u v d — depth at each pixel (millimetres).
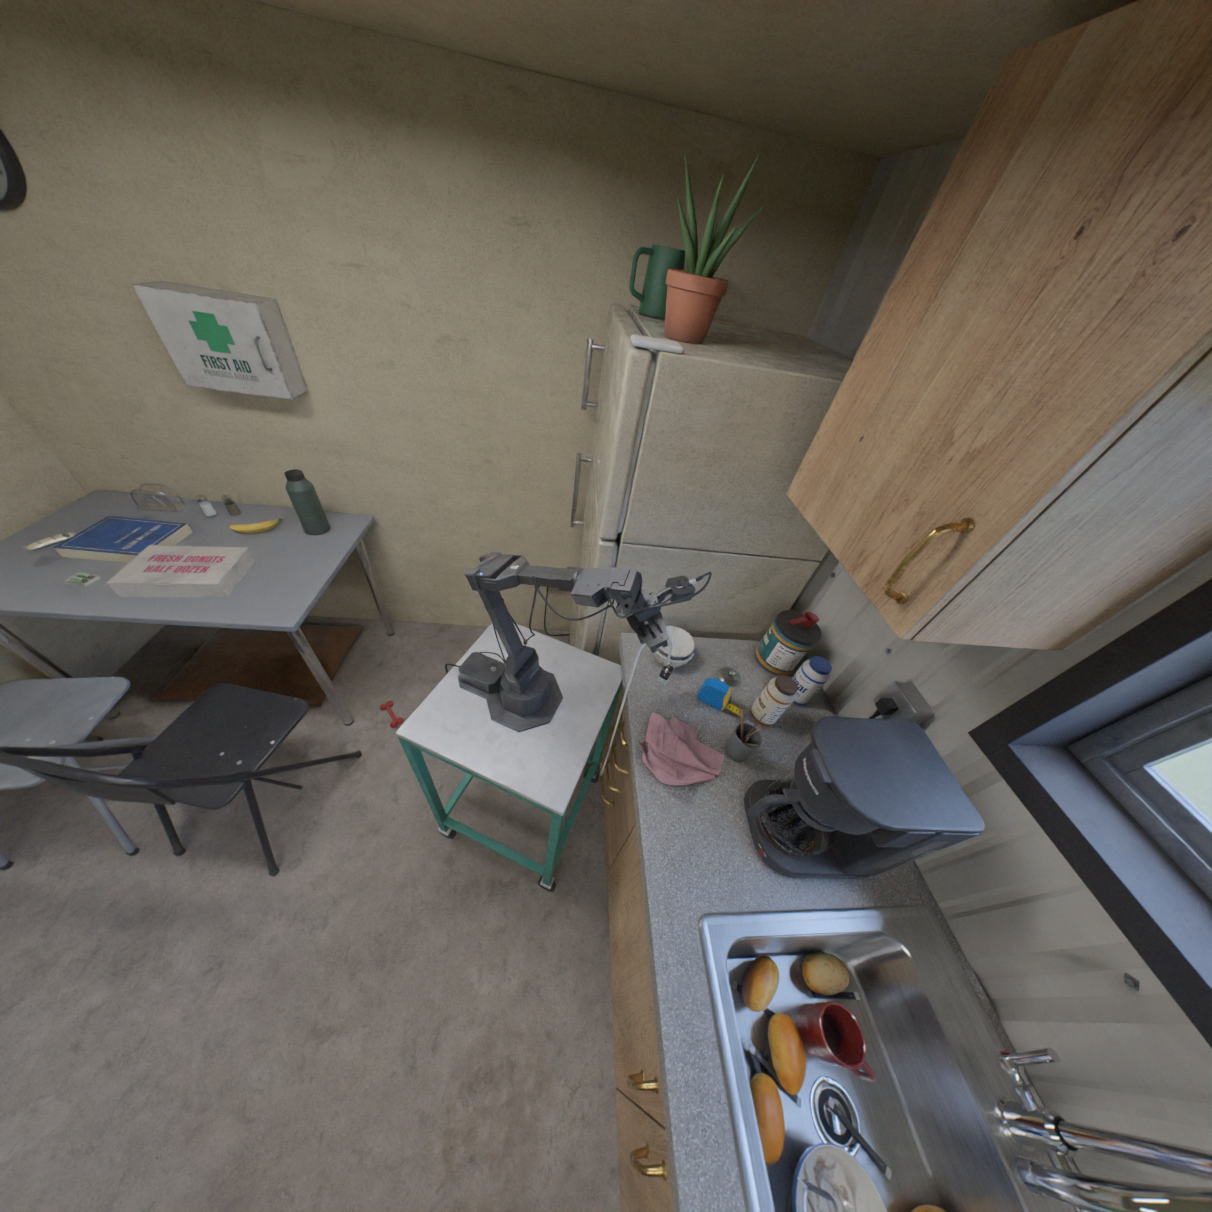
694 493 986
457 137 1045
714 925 726
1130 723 640
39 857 1333
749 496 1000
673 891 757
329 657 1965
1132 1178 532
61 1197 915
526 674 991
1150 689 591
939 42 567
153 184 1077
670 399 830
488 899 1425
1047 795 645
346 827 1522
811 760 671
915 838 619
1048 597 540
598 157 1081
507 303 1294
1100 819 622
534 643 1242
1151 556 496
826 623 1201
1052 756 700
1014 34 521
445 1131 1055
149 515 1563
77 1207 909
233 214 1124
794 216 1182
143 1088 1036
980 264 512
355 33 928
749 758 984
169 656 1931
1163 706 607
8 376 1370
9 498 1440
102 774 867
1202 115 335
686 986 662
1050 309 433
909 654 912
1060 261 427
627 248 1214
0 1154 942
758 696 1052
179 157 1046
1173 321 344
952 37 551
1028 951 657
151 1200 928
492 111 1017
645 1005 842
